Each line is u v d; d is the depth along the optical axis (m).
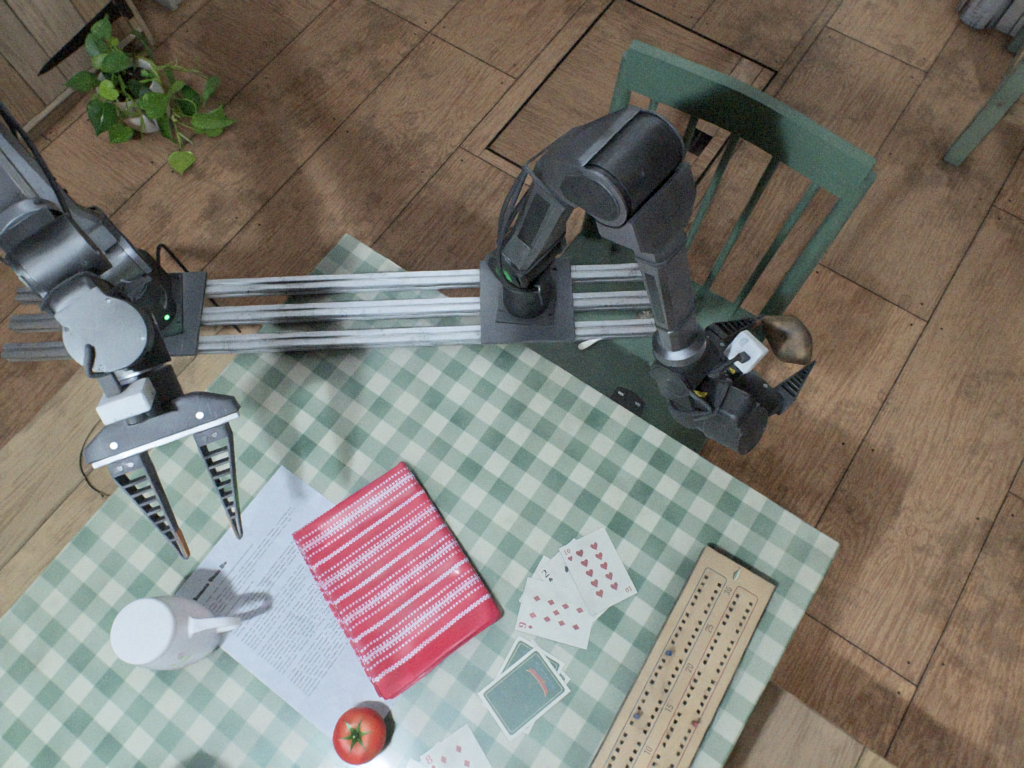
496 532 0.914
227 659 0.866
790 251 1.906
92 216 0.842
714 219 1.946
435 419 0.969
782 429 1.733
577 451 0.950
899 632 1.566
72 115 2.111
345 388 0.987
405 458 0.951
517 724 0.834
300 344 0.990
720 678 0.830
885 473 1.691
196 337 0.990
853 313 1.839
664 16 2.206
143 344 0.567
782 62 2.134
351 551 0.898
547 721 0.836
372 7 2.240
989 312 1.833
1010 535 1.635
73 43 1.987
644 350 1.319
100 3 1.992
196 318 1.000
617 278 1.031
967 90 2.085
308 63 2.165
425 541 0.901
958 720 1.503
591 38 2.181
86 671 0.864
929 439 1.718
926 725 1.500
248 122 2.090
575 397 0.977
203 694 0.853
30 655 0.872
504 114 2.084
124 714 0.846
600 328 0.994
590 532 0.912
